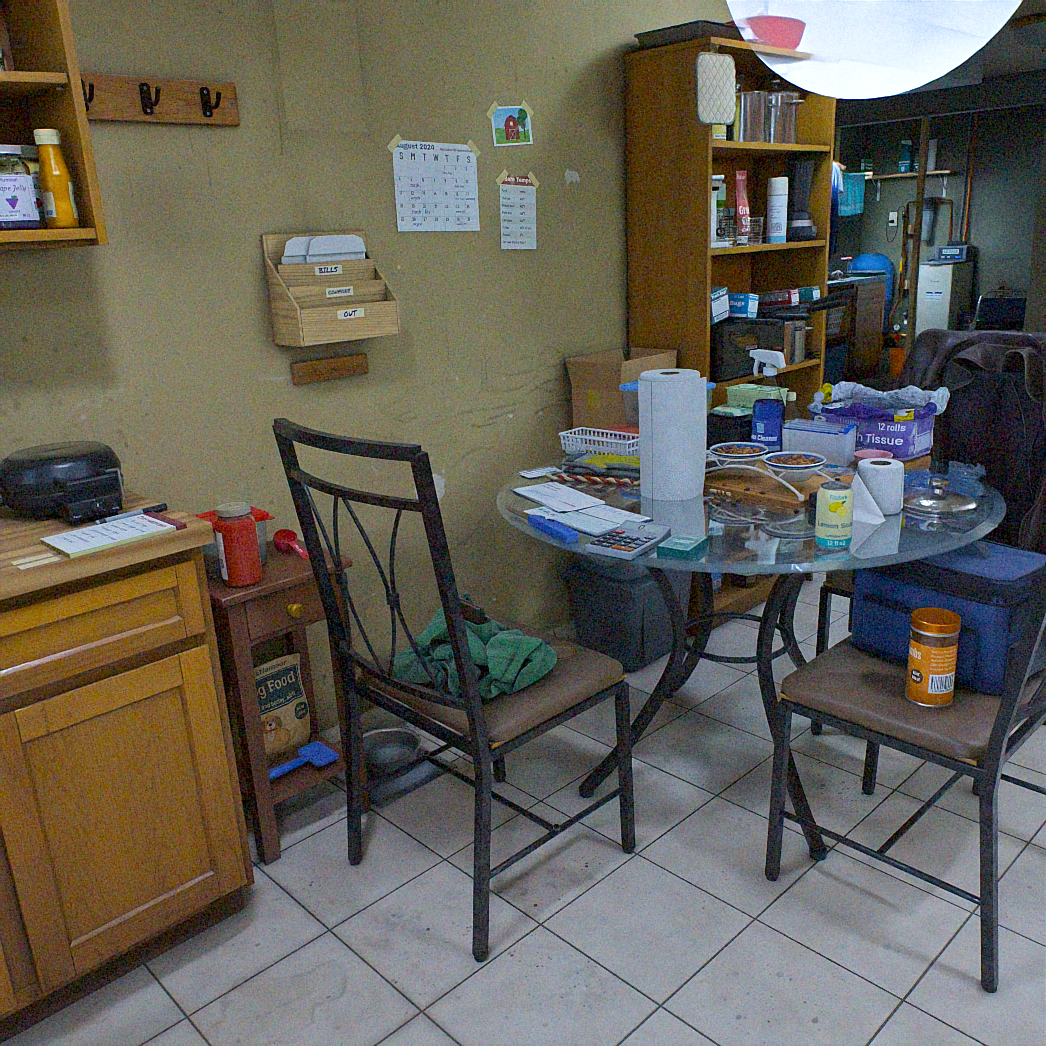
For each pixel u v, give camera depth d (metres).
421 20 2.350
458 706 1.699
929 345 2.572
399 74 2.334
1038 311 5.968
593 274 2.948
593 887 2.011
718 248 2.871
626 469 2.325
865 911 1.903
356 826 2.100
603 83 2.826
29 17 1.644
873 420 2.289
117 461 1.815
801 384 3.469
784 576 2.038
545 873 2.062
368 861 2.132
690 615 3.202
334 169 2.258
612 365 2.746
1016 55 5.080
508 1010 1.704
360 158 2.302
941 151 7.810
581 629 3.055
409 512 2.611
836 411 2.352
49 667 1.531
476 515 2.789
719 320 2.923
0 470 1.736
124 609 1.608
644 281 3.004
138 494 1.889
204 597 1.722
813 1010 1.671
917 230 6.410
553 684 1.885
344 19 2.205
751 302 2.957
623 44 2.855
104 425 1.994
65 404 1.932
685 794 2.322
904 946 1.807
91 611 1.565
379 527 2.548
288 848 2.192
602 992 1.734
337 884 2.061
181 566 1.657
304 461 2.348
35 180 1.719
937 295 7.675
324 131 2.222
